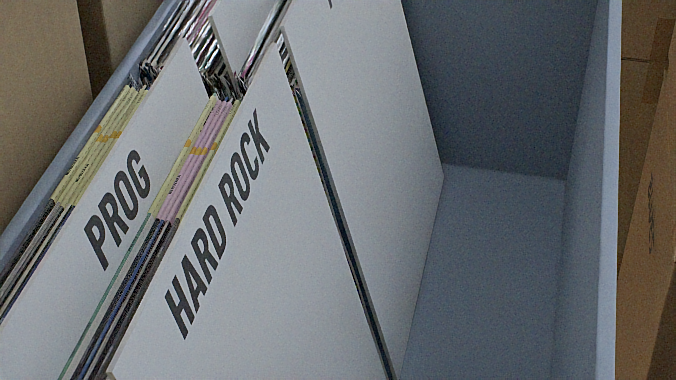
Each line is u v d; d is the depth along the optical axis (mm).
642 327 1206
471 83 674
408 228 613
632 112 1369
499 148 700
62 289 343
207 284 362
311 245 461
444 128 699
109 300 366
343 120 515
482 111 685
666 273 1079
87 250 359
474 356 586
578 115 667
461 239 661
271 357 410
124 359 308
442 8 645
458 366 581
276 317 418
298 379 435
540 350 590
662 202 1174
